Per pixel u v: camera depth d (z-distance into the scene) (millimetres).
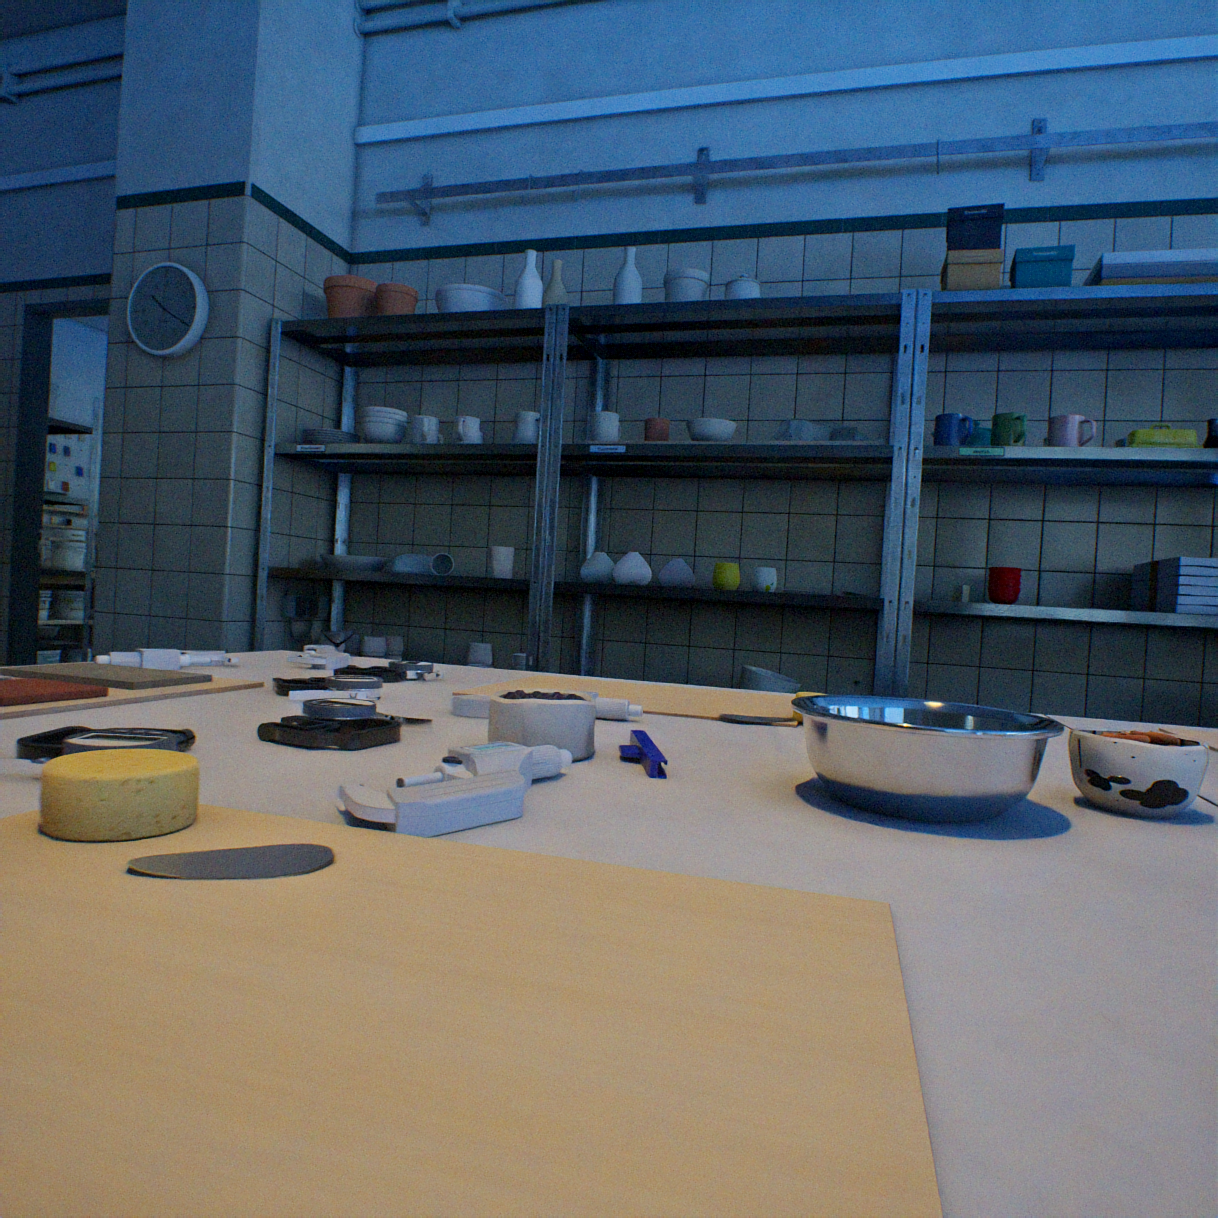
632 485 2874
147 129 2753
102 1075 193
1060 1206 172
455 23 3024
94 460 4256
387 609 3141
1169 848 469
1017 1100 211
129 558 2773
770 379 2742
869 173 2652
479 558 3035
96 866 331
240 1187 160
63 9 3477
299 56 2822
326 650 1285
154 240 2743
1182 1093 218
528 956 274
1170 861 442
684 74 2818
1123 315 2226
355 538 3179
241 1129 177
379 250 3148
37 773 473
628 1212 160
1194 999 275
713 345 2739
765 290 2745
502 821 451
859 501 2665
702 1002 248
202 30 2690
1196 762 528
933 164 2598
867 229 2651
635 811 490
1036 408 2519
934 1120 201
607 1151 178
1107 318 2237
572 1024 231
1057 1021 256
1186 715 2409
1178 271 2064
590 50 2912
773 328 2491
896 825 490
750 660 2763
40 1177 158
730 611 2781
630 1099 197
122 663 1033
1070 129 2487
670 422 2836
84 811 358
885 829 480
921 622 2614
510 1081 202
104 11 3483
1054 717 1123
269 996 236
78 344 6133
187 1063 200
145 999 229
